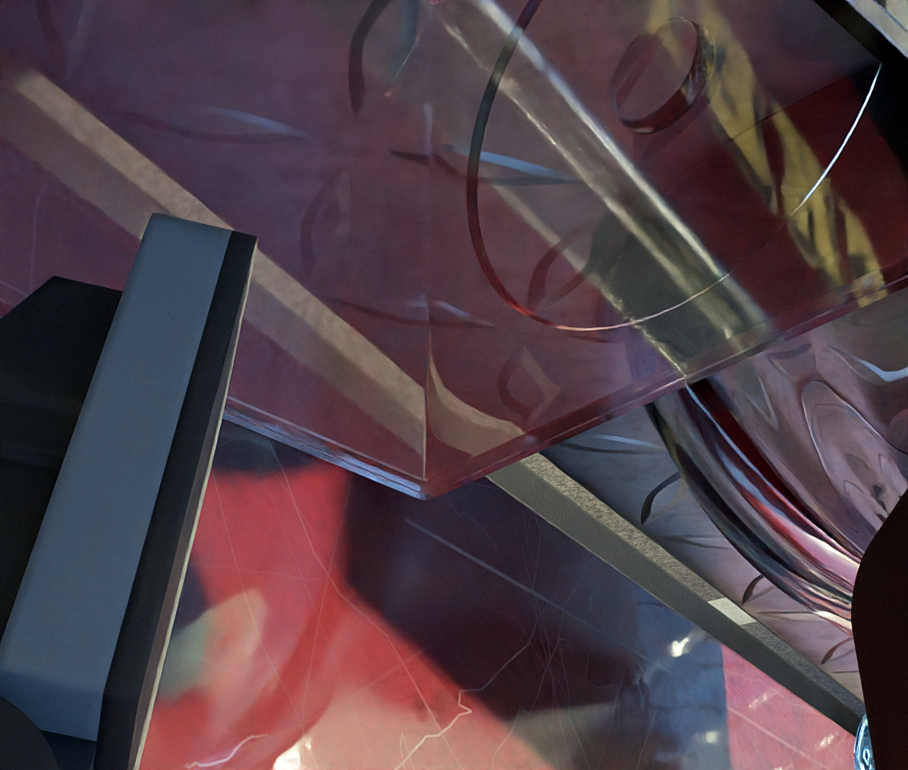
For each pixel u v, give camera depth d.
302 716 0.231
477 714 0.276
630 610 0.348
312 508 0.248
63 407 0.080
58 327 0.084
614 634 0.337
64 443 0.078
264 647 0.227
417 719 0.258
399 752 0.251
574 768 0.304
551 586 0.316
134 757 0.073
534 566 0.312
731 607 1.854
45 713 0.064
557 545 0.324
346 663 0.244
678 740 0.353
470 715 0.274
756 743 0.397
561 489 1.547
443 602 0.276
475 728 0.274
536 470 1.508
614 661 0.333
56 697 0.063
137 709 0.064
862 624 0.106
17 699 0.064
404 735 0.253
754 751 0.395
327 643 0.241
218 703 0.214
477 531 0.294
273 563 0.235
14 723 0.059
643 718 0.339
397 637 0.260
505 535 0.304
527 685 0.296
